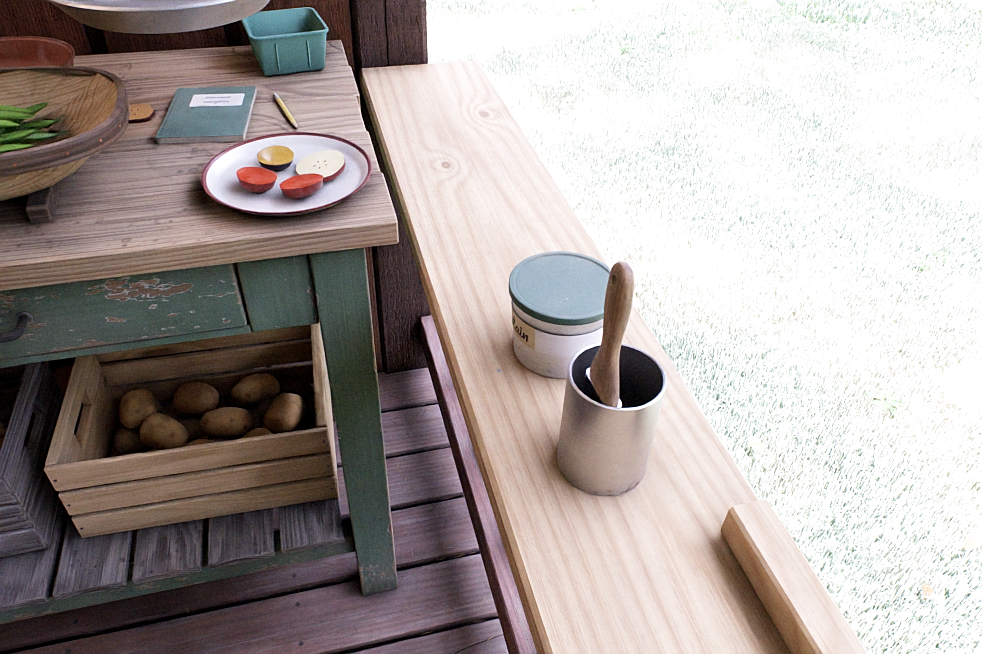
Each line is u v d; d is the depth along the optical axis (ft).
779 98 18.009
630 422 2.023
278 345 4.982
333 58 4.251
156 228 2.885
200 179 3.177
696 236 13.354
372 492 4.156
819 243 13.326
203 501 4.293
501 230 3.309
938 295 12.356
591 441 2.095
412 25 4.581
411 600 4.786
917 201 14.531
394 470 5.577
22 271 2.711
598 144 15.674
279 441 4.120
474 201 3.490
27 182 2.706
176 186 3.128
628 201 14.281
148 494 4.158
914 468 9.516
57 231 2.849
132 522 4.274
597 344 2.186
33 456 4.240
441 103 4.305
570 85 18.307
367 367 3.559
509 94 17.958
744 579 2.030
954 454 9.595
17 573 4.134
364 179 3.090
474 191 3.559
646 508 2.198
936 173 15.404
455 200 3.491
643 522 2.160
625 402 2.320
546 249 3.206
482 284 3.003
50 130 3.104
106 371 4.808
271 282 3.161
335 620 4.670
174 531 4.368
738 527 2.030
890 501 9.131
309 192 3.001
